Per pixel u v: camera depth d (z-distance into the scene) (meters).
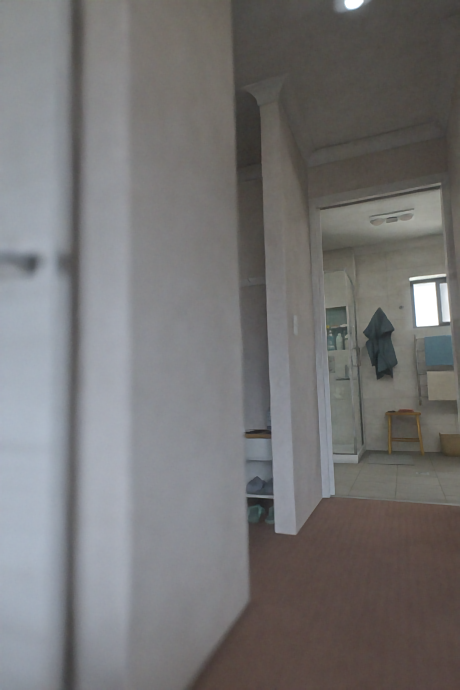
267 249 2.377
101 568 0.912
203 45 1.455
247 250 3.297
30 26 0.942
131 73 1.024
